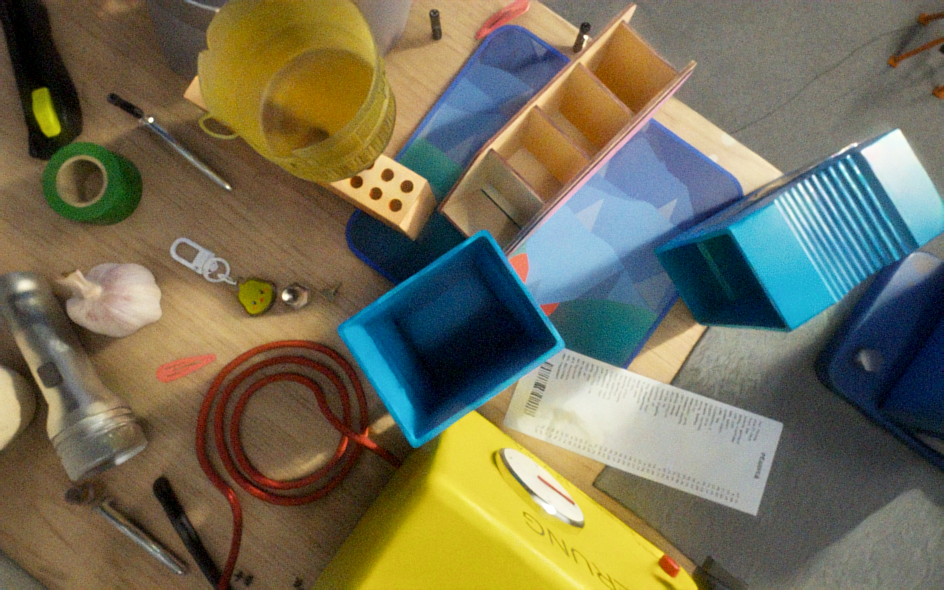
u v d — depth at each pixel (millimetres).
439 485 157
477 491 166
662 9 1225
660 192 307
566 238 306
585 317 303
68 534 303
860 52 1213
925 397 263
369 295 310
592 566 176
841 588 295
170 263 313
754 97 1209
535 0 320
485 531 155
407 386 216
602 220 306
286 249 312
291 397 307
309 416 306
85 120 319
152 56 321
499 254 185
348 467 298
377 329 223
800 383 303
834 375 290
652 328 302
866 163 222
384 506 212
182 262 307
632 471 300
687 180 307
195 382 308
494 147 247
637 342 302
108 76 320
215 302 311
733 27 1220
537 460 283
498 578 154
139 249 313
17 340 280
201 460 297
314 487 303
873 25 1216
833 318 305
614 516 286
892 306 291
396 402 191
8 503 305
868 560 296
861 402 288
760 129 1205
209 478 297
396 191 254
